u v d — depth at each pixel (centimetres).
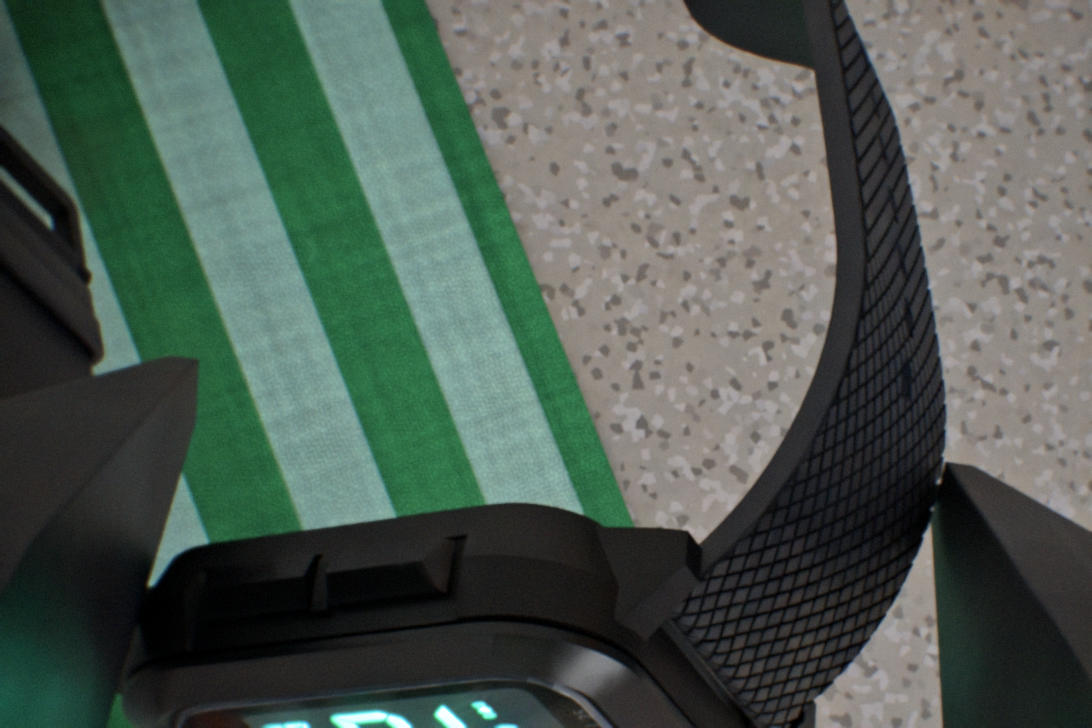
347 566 15.2
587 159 44.0
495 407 42.2
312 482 41.1
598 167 44.1
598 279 43.6
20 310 21.6
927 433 17.7
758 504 15.6
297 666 15.3
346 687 15.3
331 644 15.2
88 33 41.7
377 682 15.2
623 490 42.9
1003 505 16.5
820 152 45.3
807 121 45.4
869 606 17.3
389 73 43.0
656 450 43.2
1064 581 14.6
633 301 43.7
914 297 18.1
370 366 41.8
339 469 41.2
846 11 19.0
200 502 40.5
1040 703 13.6
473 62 43.8
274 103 42.3
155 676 15.7
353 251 42.1
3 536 12.1
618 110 44.4
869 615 17.3
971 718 15.5
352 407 41.5
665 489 43.1
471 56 43.9
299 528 40.8
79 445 14.2
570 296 43.4
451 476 41.7
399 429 41.7
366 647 15.1
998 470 44.9
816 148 45.3
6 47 41.2
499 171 43.5
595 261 43.7
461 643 14.8
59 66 41.4
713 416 43.6
